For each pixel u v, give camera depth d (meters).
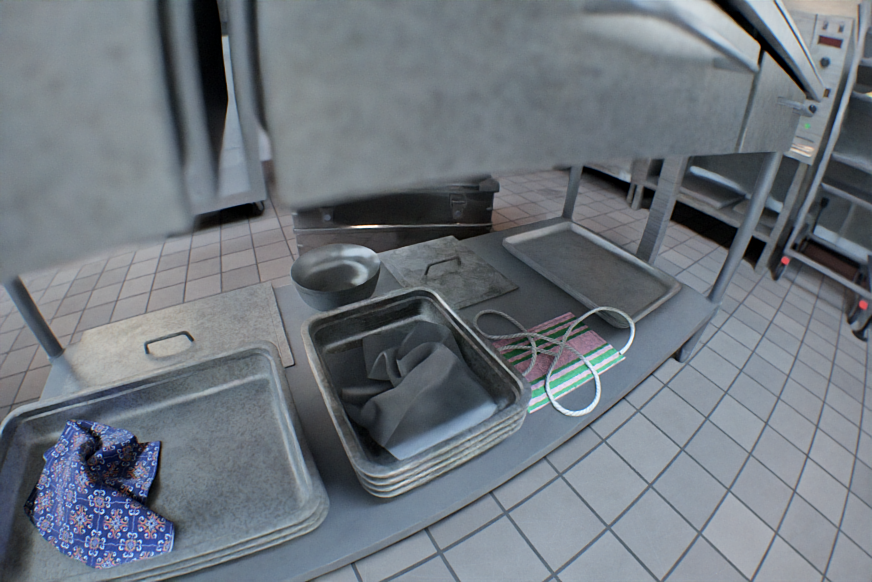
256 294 0.824
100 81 0.066
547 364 0.664
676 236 1.808
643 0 0.106
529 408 0.575
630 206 2.175
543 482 0.684
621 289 0.869
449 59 0.115
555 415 0.565
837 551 0.398
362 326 0.633
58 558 0.243
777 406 0.784
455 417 0.495
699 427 0.767
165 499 0.355
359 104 0.108
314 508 0.332
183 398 0.498
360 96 0.107
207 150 0.101
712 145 0.267
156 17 0.071
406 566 0.533
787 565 0.418
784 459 0.634
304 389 0.599
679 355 0.970
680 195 1.819
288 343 0.696
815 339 1.023
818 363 0.910
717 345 1.037
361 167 0.120
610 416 0.827
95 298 1.145
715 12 0.181
